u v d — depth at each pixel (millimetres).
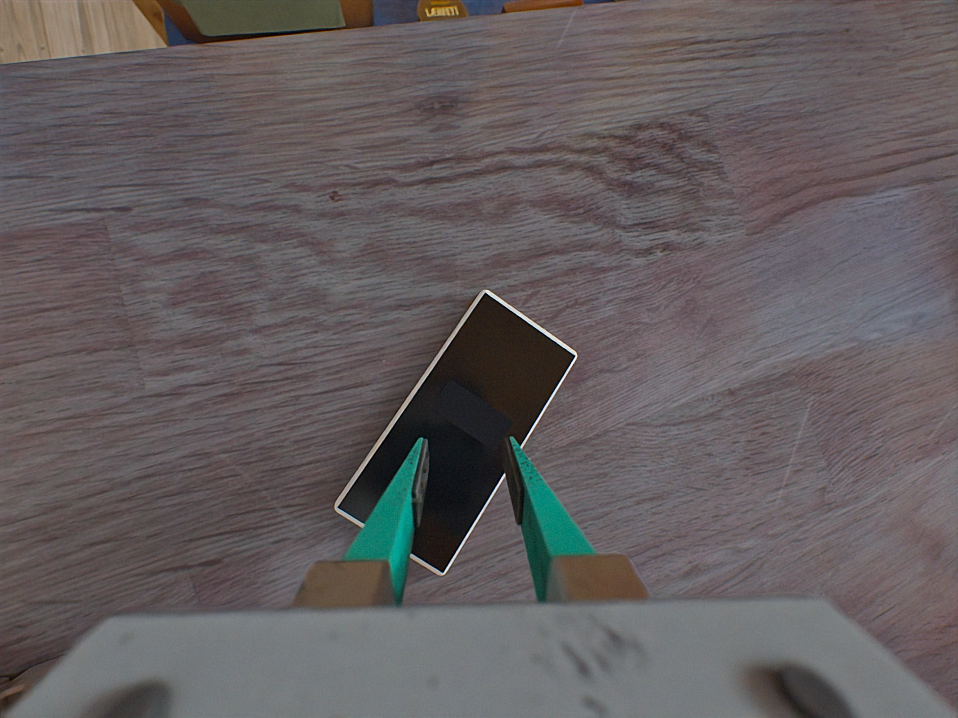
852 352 211
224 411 155
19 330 146
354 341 167
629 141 201
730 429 193
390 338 169
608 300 189
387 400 166
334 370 164
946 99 244
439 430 159
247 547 151
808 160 220
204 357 156
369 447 163
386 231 174
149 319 154
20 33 838
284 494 156
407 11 510
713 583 183
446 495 156
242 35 447
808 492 197
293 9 406
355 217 172
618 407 184
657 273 196
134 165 159
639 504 181
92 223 154
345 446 162
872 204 225
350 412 163
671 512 183
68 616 139
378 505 84
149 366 152
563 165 193
